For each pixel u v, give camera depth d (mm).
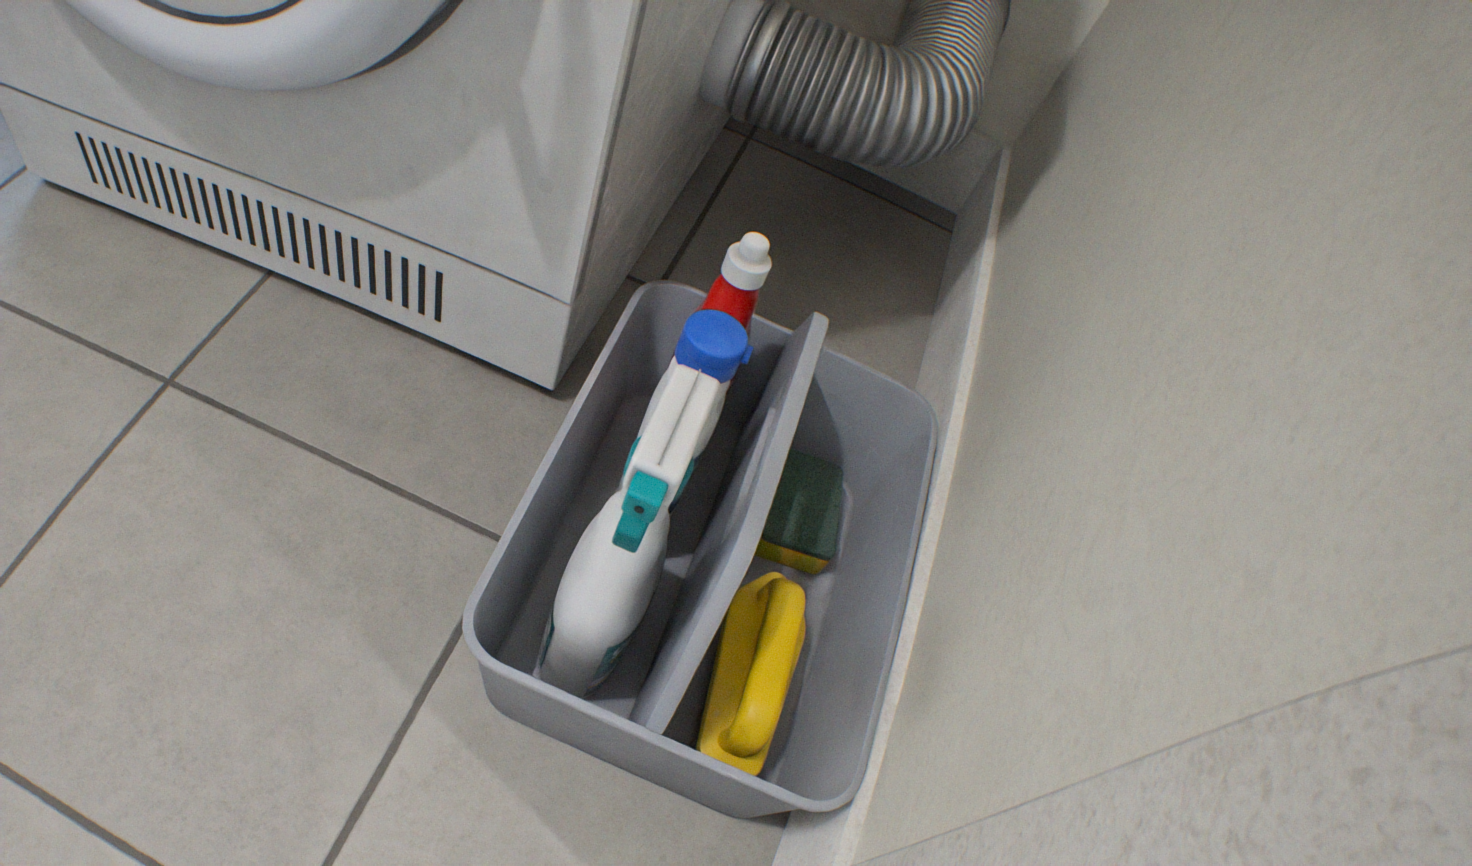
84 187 725
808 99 627
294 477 647
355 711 574
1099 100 611
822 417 676
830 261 855
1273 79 364
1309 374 255
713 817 576
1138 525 325
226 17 463
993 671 407
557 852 551
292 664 582
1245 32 414
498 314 649
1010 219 740
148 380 669
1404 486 203
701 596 475
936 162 899
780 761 596
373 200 597
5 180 754
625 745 518
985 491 528
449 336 695
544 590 631
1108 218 493
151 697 556
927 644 516
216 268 733
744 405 700
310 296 731
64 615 571
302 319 718
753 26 614
